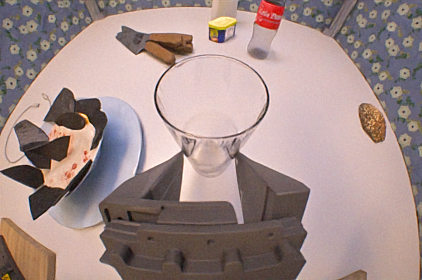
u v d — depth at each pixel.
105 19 0.463
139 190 0.058
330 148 0.224
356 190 0.190
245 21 0.440
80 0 0.341
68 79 0.267
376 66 0.319
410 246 0.125
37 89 0.251
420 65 0.161
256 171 0.082
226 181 0.190
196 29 0.379
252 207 0.083
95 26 0.429
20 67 0.209
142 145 0.204
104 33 0.382
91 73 0.275
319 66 0.346
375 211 0.171
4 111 0.182
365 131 0.253
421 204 0.153
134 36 0.308
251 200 0.085
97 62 0.296
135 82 0.262
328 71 0.342
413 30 0.151
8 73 0.170
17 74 0.204
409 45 0.177
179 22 0.405
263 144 0.219
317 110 0.263
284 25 0.470
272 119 0.241
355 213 0.172
